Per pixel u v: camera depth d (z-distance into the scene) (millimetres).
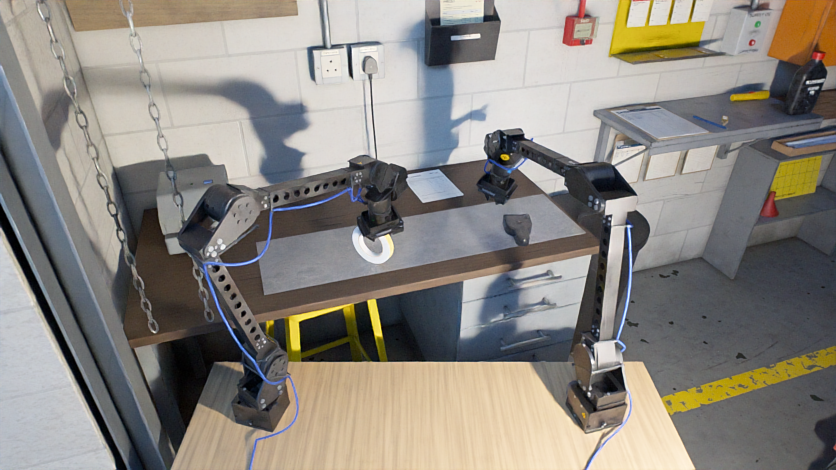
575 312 1739
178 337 1294
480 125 1993
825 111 2465
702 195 2551
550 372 1366
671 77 2139
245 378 1224
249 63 1639
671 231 2618
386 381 1347
